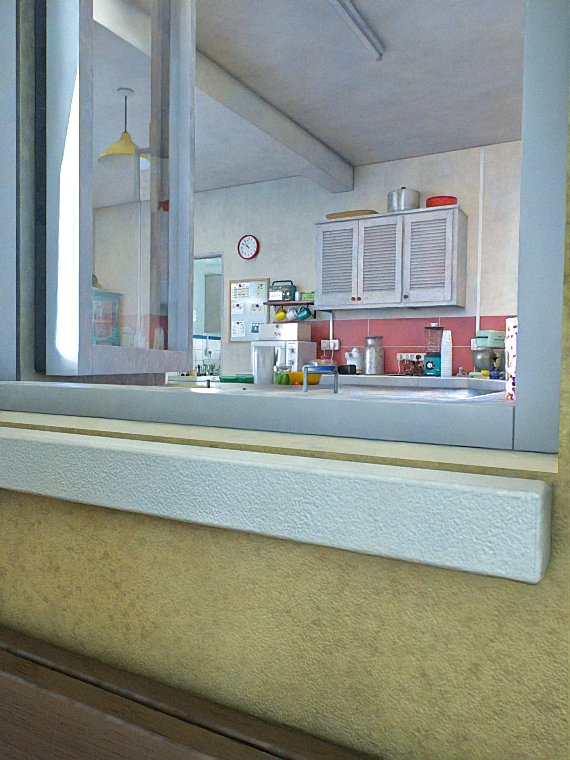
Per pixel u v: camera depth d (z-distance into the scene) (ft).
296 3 9.182
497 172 14.854
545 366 1.280
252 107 12.175
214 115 11.787
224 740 1.251
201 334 27.345
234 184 18.508
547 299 1.275
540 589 1.065
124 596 1.565
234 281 18.730
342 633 1.258
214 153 15.798
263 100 12.530
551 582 1.056
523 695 1.083
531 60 1.281
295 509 1.157
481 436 1.349
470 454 1.255
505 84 11.715
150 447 1.384
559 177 1.259
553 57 1.259
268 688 1.352
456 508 1.005
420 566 1.172
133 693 1.428
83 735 1.365
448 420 1.384
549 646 1.060
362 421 1.489
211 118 11.933
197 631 1.448
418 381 13.946
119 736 1.310
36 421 1.810
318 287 16.134
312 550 1.289
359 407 1.493
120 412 1.893
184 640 1.469
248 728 1.296
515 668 1.089
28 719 1.458
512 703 1.093
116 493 1.390
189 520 1.293
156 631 1.513
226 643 1.406
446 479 1.043
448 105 12.693
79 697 1.402
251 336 18.487
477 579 1.119
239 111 11.777
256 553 1.360
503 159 14.778
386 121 13.570
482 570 0.987
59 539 1.683
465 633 1.132
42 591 1.723
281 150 13.665
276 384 10.662
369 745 1.234
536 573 0.949
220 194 18.975
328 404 1.534
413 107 12.816
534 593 1.070
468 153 15.188
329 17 9.540
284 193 17.835
